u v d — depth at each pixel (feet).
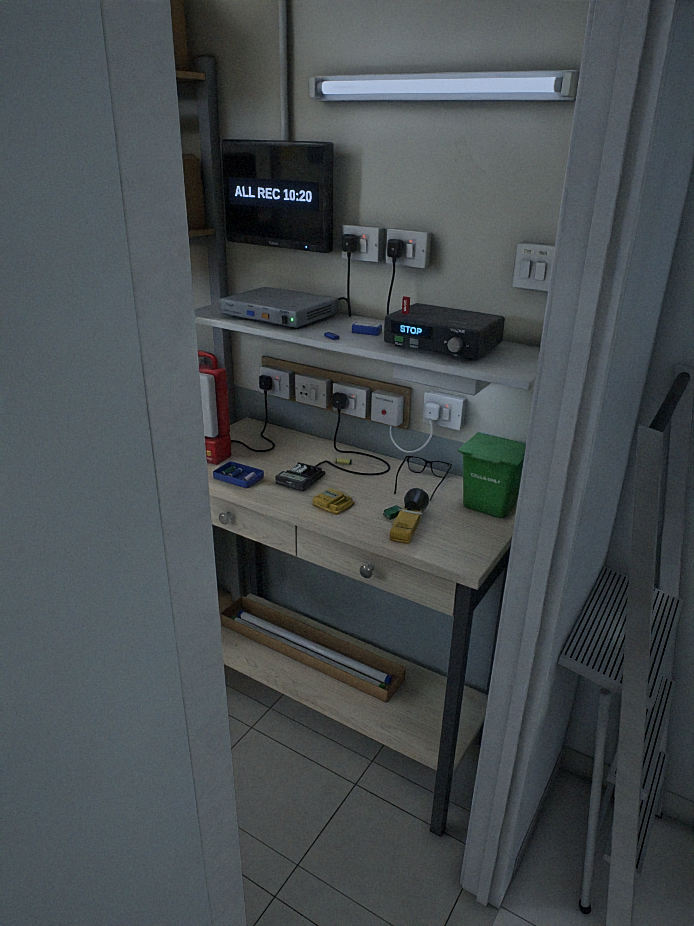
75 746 0.876
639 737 4.540
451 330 4.970
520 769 4.883
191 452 0.927
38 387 0.699
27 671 0.779
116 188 0.719
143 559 0.899
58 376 0.717
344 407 6.396
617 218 3.226
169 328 0.835
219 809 1.234
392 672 7.020
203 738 1.130
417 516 5.359
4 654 0.745
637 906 5.629
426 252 5.532
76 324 0.720
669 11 2.823
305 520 5.489
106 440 0.794
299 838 6.142
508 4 4.622
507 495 5.423
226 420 6.288
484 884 5.518
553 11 4.497
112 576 0.858
